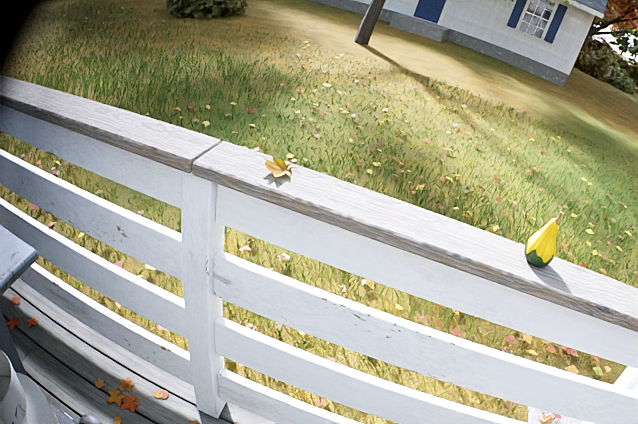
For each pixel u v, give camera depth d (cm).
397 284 104.9
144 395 130.6
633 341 108.7
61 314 133.1
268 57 656.2
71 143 89.1
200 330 115.8
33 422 62.3
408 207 101.3
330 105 547.0
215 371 127.9
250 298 111.2
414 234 93.5
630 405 121.1
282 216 97.7
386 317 111.9
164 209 283.2
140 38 578.5
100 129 81.7
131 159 91.5
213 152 91.3
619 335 107.9
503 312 106.7
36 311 125.9
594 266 438.7
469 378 119.0
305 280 290.6
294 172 96.4
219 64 545.8
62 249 110.0
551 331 108.7
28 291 129.4
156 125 91.8
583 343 110.0
